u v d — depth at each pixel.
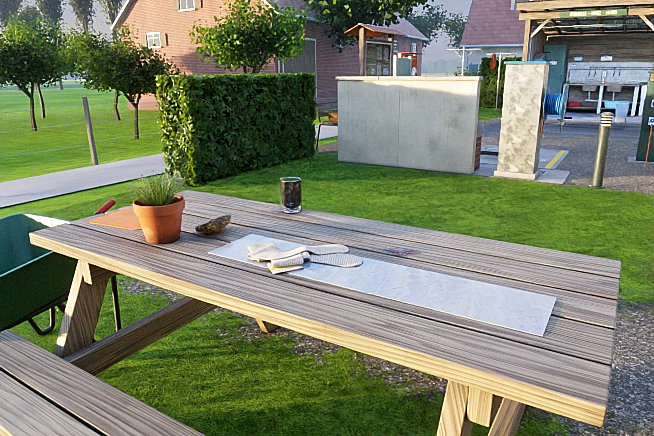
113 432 1.118
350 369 2.115
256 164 6.396
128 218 1.745
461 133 5.959
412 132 6.296
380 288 1.161
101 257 1.392
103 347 1.558
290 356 2.218
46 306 1.934
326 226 1.635
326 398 1.927
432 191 5.213
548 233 3.836
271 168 6.556
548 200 4.807
